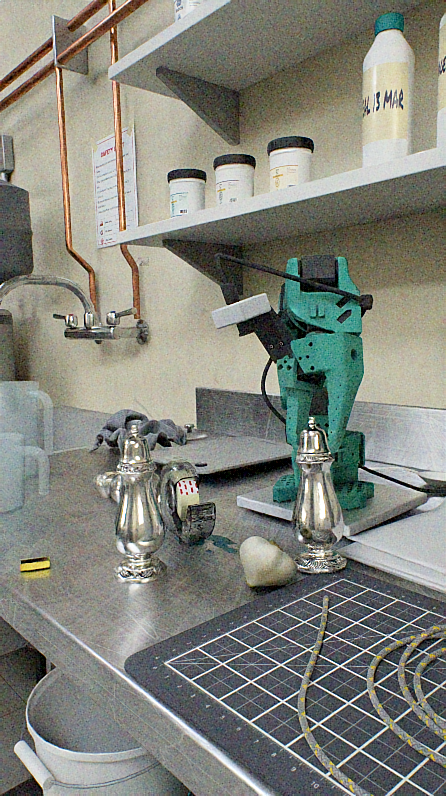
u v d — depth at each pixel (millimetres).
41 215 1727
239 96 1084
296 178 849
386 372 903
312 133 968
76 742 955
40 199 1722
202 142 1171
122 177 1320
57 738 921
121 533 497
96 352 1562
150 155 1304
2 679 1911
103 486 742
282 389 613
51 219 1683
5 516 692
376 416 905
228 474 860
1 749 1595
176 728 324
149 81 1028
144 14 1273
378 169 642
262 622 422
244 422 1130
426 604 444
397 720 316
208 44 902
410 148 723
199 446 977
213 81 1035
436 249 825
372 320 913
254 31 866
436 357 840
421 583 484
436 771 281
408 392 878
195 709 329
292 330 678
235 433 1152
